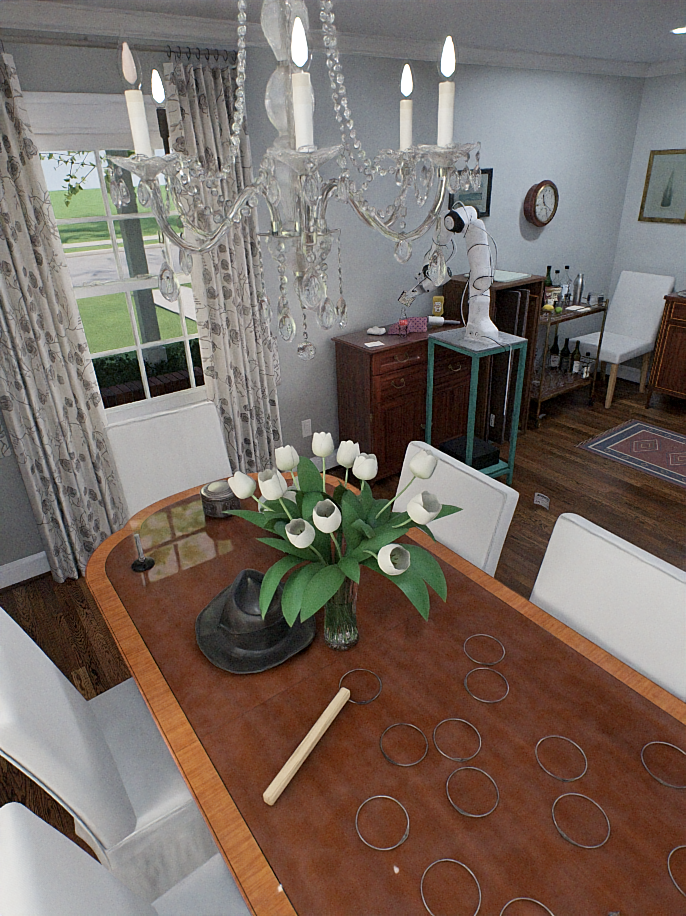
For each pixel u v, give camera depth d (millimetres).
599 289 5089
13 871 839
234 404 3177
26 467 2655
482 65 3531
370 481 3637
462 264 4018
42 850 896
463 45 3319
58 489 2762
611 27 3027
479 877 1006
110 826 1328
